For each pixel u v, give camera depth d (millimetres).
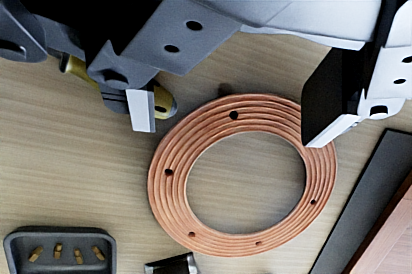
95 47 91
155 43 76
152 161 495
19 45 89
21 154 472
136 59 81
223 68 466
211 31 72
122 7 78
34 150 472
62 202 524
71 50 100
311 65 493
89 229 549
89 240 569
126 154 503
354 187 647
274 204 624
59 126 461
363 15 78
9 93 429
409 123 594
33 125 454
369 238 724
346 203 664
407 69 86
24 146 466
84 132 472
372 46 96
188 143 493
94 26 93
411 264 812
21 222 529
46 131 461
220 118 483
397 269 810
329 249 729
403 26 67
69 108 451
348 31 83
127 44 77
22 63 414
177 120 491
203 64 457
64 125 462
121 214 559
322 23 81
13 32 84
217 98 471
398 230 718
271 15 63
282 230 639
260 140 540
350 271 764
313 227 684
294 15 78
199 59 81
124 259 615
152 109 122
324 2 75
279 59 477
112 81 99
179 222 571
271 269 729
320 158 563
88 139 479
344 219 686
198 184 560
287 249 704
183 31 72
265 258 703
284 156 569
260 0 60
